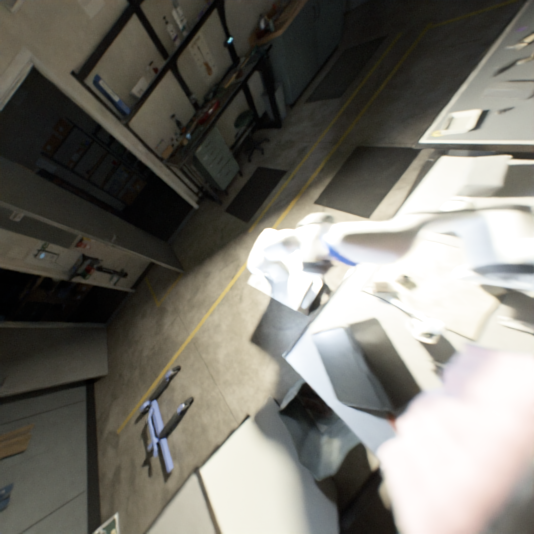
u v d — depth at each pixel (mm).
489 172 553
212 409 1531
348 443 791
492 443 183
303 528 664
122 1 1502
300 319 1442
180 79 1981
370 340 525
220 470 649
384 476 796
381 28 2356
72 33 1424
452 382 284
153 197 4430
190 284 2347
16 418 1868
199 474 593
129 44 1645
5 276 5043
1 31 1239
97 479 1865
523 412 180
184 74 2019
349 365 526
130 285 2959
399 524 841
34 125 3382
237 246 2162
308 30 2186
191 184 2758
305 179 2011
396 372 485
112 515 1632
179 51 1692
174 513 572
